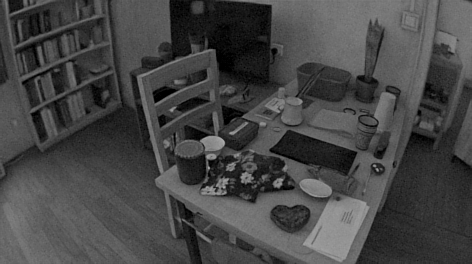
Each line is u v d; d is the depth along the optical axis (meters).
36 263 1.171
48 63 1.992
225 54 1.602
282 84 1.665
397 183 1.863
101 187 1.804
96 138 2.315
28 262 1.158
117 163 2.040
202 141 0.955
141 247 1.420
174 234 1.485
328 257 0.615
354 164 0.919
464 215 1.500
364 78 1.303
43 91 1.998
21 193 1.636
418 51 1.126
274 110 1.208
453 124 2.600
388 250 1.377
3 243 1.208
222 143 0.949
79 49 2.213
